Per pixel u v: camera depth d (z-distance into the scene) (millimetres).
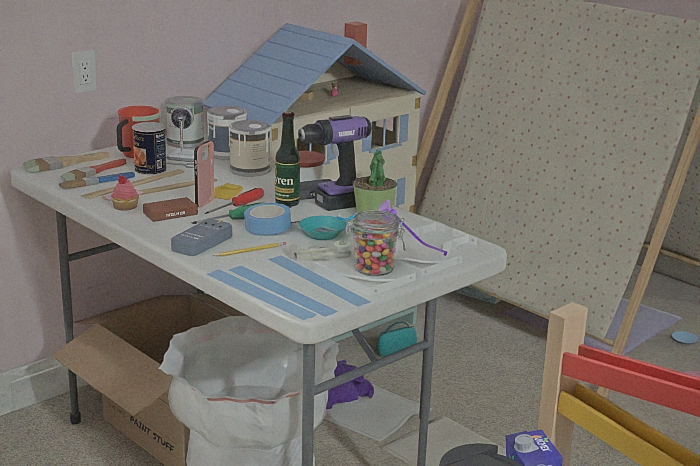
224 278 2270
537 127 3672
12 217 3014
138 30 3114
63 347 2985
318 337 2101
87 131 3096
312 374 2296
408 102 3462
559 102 3624
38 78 2947
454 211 3844
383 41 3785
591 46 3557
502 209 3714
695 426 3203
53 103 2999
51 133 3021
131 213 2608
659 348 3662
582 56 3578
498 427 3169
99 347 2947
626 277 3360
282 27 3414
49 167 2884
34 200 3045
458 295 4014
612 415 1160
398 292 2231
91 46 3027
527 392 3363
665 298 4038
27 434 3065
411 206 3614
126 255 3310
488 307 3925
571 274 3487
